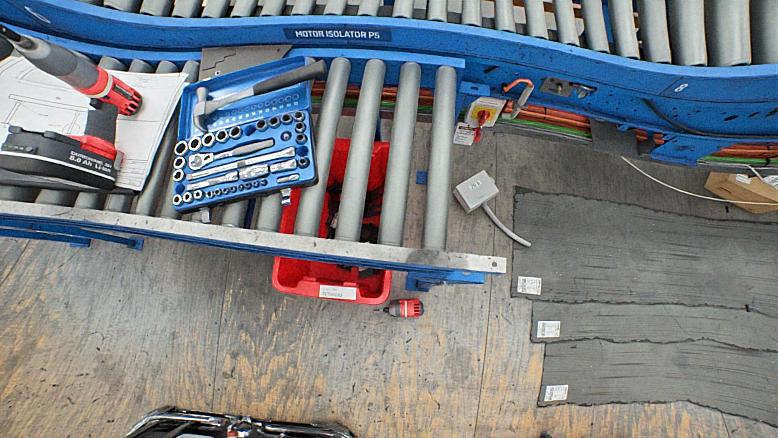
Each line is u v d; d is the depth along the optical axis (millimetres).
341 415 1238
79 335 1289
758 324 1310
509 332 1318
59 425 1209
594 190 1463
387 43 710
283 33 687
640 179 1481
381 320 1329
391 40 696
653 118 839
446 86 676
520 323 1326
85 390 1236
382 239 605
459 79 743
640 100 776
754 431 1219
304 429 1121
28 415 1221
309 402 1248
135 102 616
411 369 1285
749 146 1095
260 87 627
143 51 721
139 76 679
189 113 661
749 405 1237
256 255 1385
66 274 1353
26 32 724
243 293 1347
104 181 565
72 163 508
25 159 474
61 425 1209
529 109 1115
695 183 1481
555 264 1374
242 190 588
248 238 559
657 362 1272
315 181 604
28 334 1292
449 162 643
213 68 690
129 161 611
